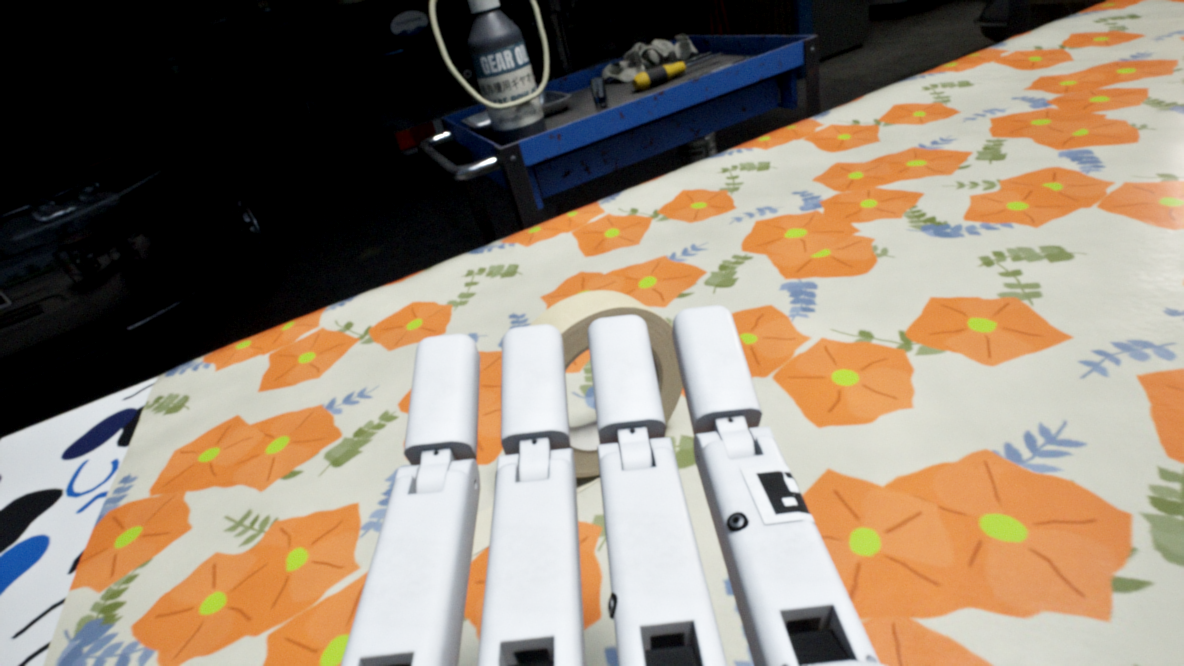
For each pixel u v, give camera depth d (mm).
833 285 376
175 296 2112
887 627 199
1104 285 318
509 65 937
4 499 389
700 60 1173
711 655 80
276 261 3219
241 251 2482
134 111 2403
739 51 1214
